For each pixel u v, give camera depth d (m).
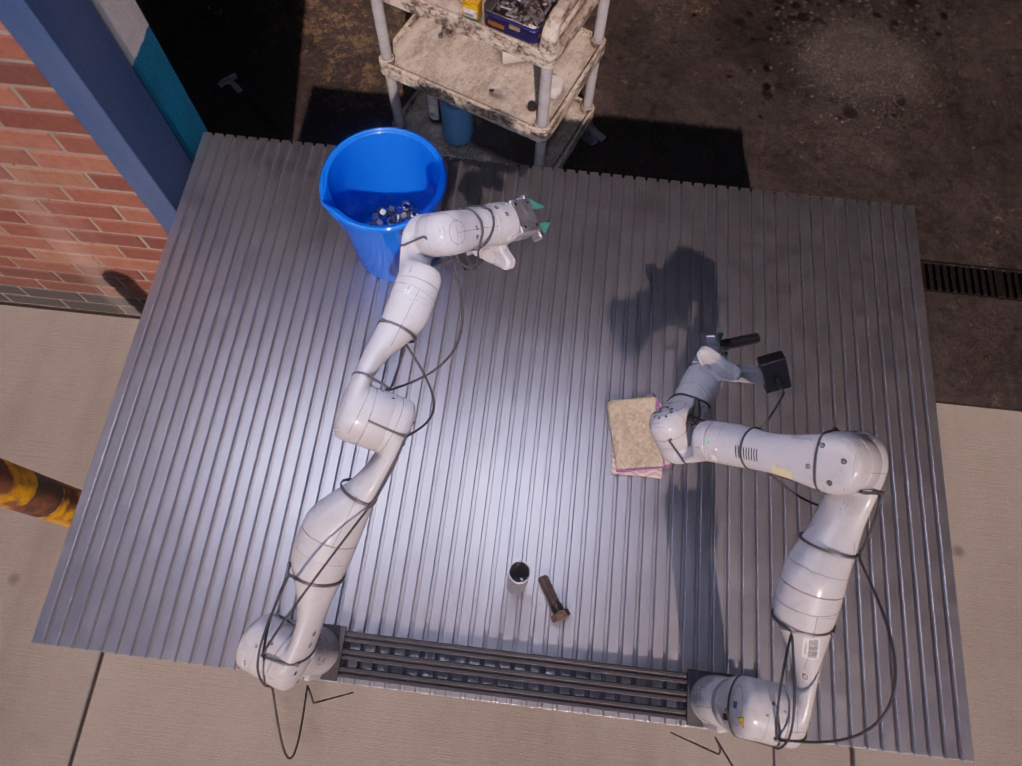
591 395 1.620
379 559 1.493
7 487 1.747
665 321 1.695
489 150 2.727
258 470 1.546
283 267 1.730
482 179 1.847
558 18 2.001
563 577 1.473
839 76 3.153
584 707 1.365
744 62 3.175
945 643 1.435
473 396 1.628
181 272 1.722
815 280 1.739
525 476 1.549
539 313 1.695
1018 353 2.671
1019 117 3.084
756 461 1.080
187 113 1.947
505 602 1.465
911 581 1.479
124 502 1.517
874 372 1.650
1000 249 2.837
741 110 3.075
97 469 1.542
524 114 2.417
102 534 1.492
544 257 1.764
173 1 3.264
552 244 1.764
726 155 2.987
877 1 3.324
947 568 1.489
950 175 2.966
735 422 1.601
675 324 1.702
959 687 1.405
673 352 1.662
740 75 3.147
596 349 1.663
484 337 1.682
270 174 1.841
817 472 0.988
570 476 1.551
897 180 2.953
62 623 1.427
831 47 3.215
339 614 1.452
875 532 1.515
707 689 1.278
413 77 2.455
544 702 1.367
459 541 1.497
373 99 3.070
